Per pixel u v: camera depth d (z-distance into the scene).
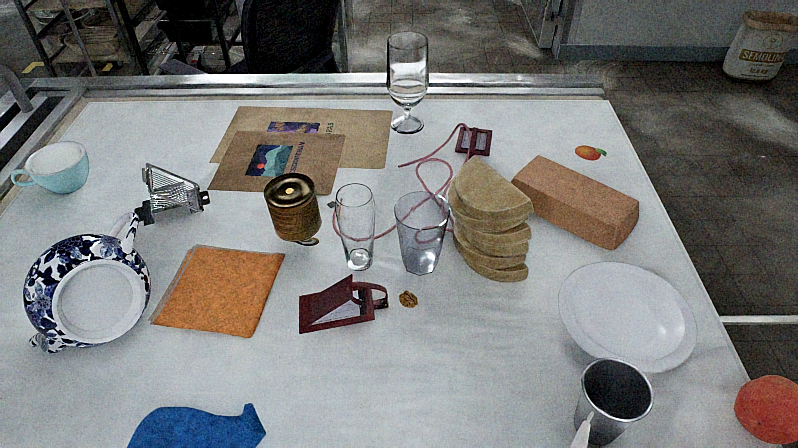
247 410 0.667
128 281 0.723
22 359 0.741
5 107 1.203
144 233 0.922
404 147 1.096
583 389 0.596
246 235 0.917
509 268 0.821
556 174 0.966
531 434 0.661
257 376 0.722
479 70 3.142
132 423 0.673
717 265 2.031
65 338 0.690
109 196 0.994
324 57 1.982
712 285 1.961
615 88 2.989
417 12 3.756
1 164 1.105
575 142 1.105
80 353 0.748
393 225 0.932
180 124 1.166
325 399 0.698
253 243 0.903
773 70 2.961
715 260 2.050
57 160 1.019
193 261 0.865
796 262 2.037
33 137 1.102
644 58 3.214
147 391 0.706
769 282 1.967
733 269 2.016
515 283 0.836
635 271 0.814
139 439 0.616
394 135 1.127
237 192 0.999
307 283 0.839
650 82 3.038
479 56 3.270
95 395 0.701
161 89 1.267
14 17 3.833
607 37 3.136
